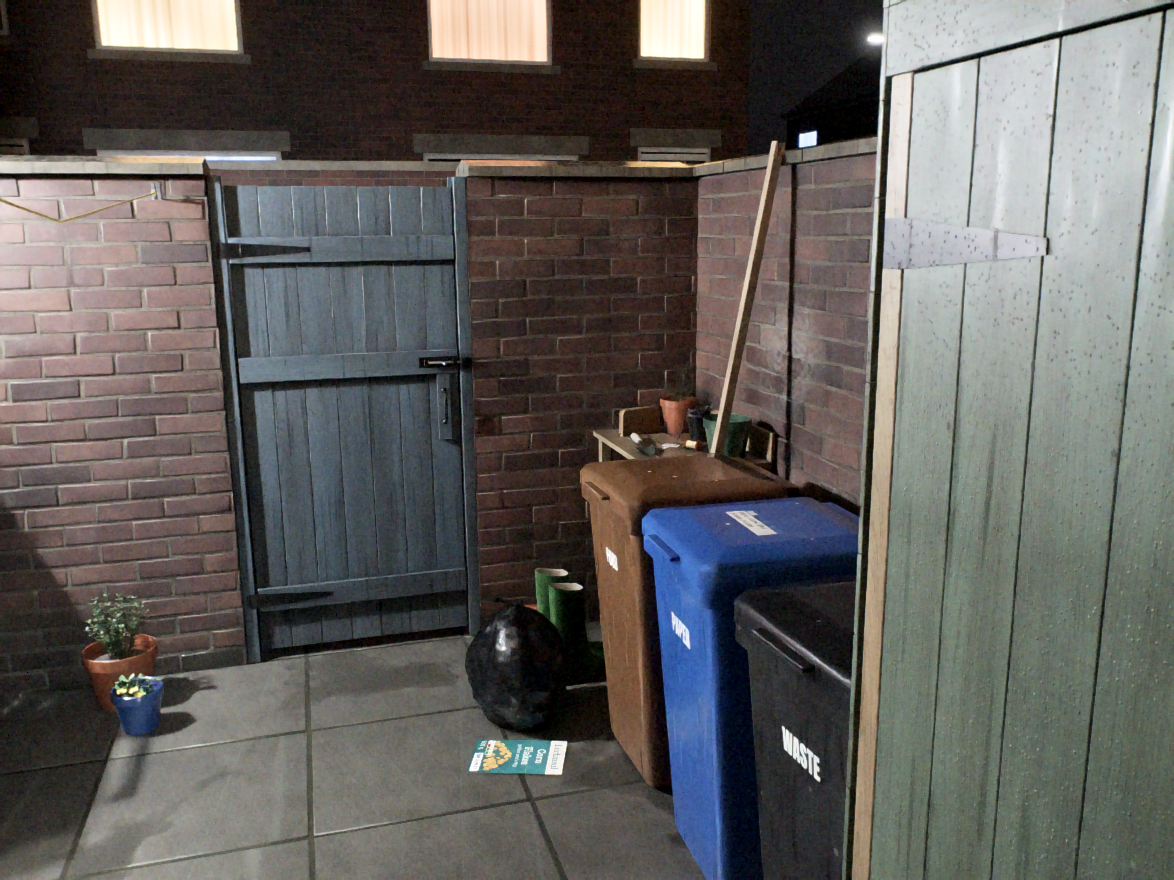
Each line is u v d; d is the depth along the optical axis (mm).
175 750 3161
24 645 3541
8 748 3180
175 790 2932
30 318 3340
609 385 3965
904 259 1176
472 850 2632
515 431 3890
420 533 3893
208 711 3412
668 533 2357
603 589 3034
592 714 3366
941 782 1179
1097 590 922
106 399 3456
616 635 2968
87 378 3427
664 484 2733
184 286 3456
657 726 2825
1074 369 931
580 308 3867
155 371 3481
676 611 2395
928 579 1177
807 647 1716
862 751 1350
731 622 2161
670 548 2300
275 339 3598
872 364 1265
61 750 3163
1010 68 986
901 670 1245
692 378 4057
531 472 3946
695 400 3866
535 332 3836
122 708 3219
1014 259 999
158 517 3583
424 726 3296
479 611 4007
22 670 3556
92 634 3597
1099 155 885
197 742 3204
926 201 1131
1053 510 970
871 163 2730
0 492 3419
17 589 3496
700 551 2196
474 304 3747
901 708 1251
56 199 3294
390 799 2873
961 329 1089
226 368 3553
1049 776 1001
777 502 2543
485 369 3808
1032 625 1010
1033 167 964
